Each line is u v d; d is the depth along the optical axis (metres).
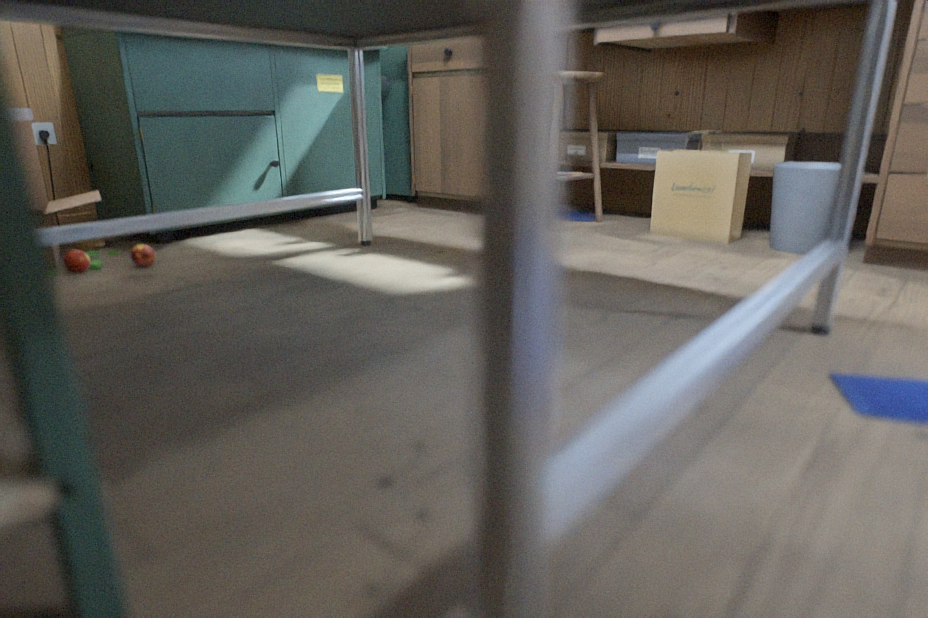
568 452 0.516
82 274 1.972
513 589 0.430
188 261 2.132
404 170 3.381
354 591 0.661
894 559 0.701
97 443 0.961
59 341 0.522
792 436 0.965
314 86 2.775
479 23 0.335
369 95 3.027
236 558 0.711
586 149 2.862
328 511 0.793
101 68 2.264
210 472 0.881
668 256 2.146
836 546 0.722
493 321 0.383
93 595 0.588
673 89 2.818
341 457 0.916
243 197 2.615
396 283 1.839
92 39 2.253
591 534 0.746
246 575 0.685
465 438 0.967
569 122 3.198
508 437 0.397
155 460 0.913
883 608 0.632
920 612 0.627
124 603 0.615
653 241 2.388
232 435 0.982
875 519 0.769
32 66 2.384
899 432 0.974
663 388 0.652
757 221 2.717
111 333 1.441
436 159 3.066
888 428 0.986
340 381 1.175
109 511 0.798
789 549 0.718
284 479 0.863
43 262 0.501
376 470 0.883
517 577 0.428
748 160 2.308
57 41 2.430
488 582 0.447
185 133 2.373
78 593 0.577
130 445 0.954
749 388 1.130
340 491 0.835
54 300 0.513
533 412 0.408
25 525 0.771
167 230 2.414
